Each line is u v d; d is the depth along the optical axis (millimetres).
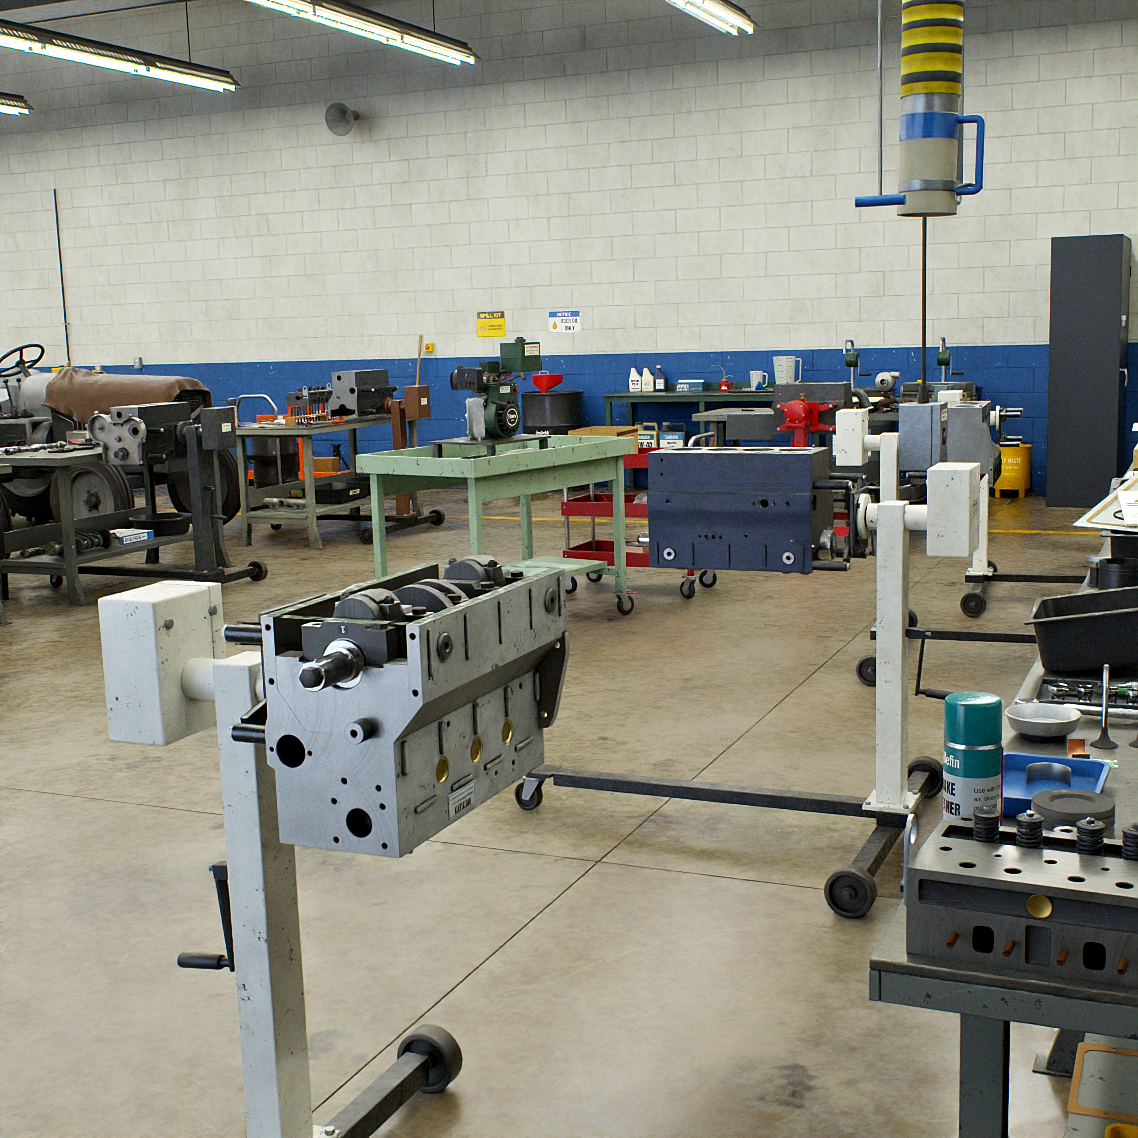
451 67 13687
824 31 12308
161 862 4242
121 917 3847
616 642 6982
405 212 14115
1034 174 11841
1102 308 10916
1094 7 11470
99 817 4659
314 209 14503
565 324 13649
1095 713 2307
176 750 5388
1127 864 1470
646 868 4080
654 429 13473
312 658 2010
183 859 4261
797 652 6655
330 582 8904
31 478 11247
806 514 3974
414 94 13879
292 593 8568
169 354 15469
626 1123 2781
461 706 2136
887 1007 3215
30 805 4800
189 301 15262
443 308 14120
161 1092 2947
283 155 14543
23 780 5076
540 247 13626
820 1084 2900
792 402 9279
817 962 3451
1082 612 2763
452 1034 3154
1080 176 11708
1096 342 10971
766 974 3396
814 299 12703
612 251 13356
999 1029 1548
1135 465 5870
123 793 4897
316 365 14781
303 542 10640
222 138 14789
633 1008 3248
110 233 15519
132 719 2330
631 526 10939
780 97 12540
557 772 4525
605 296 13452
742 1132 2737
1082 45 11548
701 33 12717
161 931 3749
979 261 12116
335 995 3357
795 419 9285
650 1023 3176
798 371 12860
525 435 7327
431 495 13386
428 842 4341
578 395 13318
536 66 13357
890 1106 2811
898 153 12231
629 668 6448
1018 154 11864
